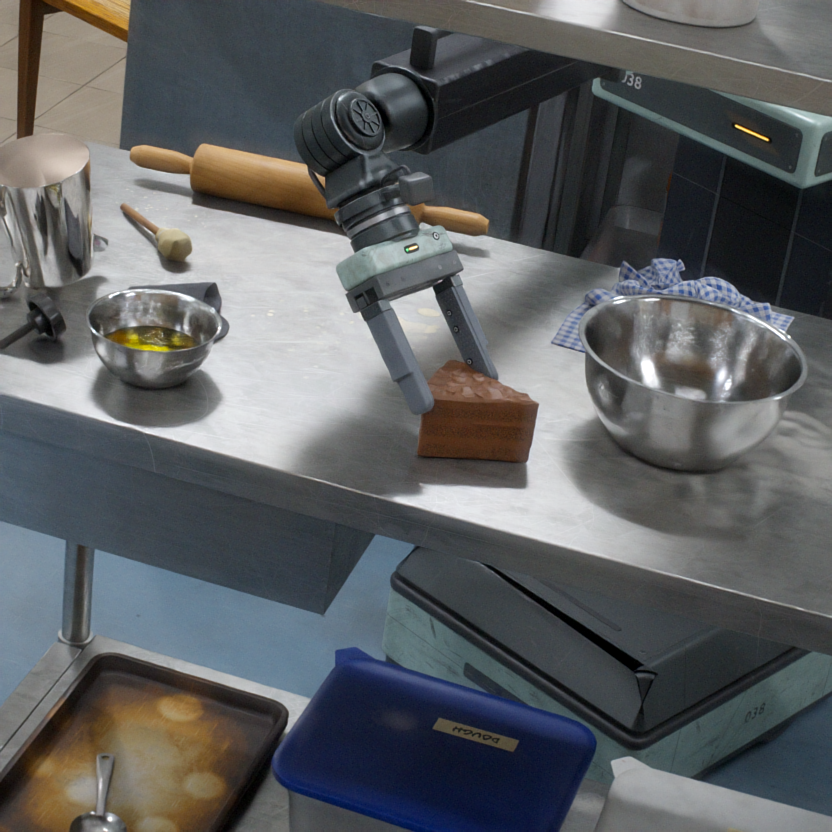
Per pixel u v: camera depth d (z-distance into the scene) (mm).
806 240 2798
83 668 2631
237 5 3202
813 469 1982
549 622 2848
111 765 2488
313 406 1976
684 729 2806
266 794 2502
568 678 2808
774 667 2927
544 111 3230
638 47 1615
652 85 2624
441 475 1890
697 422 1883
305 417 1955
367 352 2088
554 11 1642
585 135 3390
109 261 2202
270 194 2347
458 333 1947
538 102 2171
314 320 2137
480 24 1648
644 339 2059
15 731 2549
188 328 2029
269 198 2351
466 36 2112
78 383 1960
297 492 1869
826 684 3086
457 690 2486
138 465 1911
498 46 2096
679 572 1790
